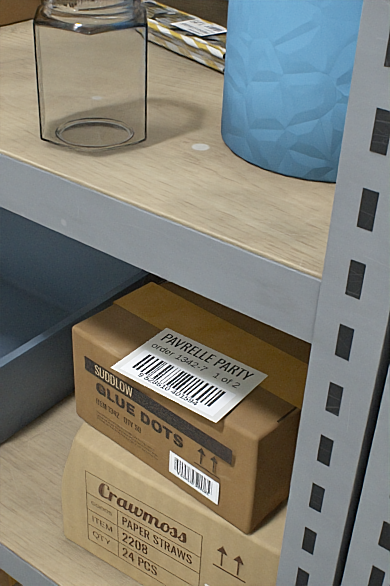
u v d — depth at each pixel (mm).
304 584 515
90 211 493
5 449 887
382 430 421
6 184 533
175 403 615
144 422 651
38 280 1131
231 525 633
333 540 480
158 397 627
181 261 463
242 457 591
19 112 582
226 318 693
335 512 469
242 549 634
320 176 497
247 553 633
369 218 371
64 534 786
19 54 697
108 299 930
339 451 446
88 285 1072
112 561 755
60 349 907
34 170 509
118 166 510
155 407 632
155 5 788
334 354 419
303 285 415
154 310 698
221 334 673
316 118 478
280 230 447
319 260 421
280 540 621
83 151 527
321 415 443
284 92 479
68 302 1110
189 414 609
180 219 453
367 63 340
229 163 520
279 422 591
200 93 631
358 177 366
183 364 636
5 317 1092
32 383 890
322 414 442
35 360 876
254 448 582
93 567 761
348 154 364
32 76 650
